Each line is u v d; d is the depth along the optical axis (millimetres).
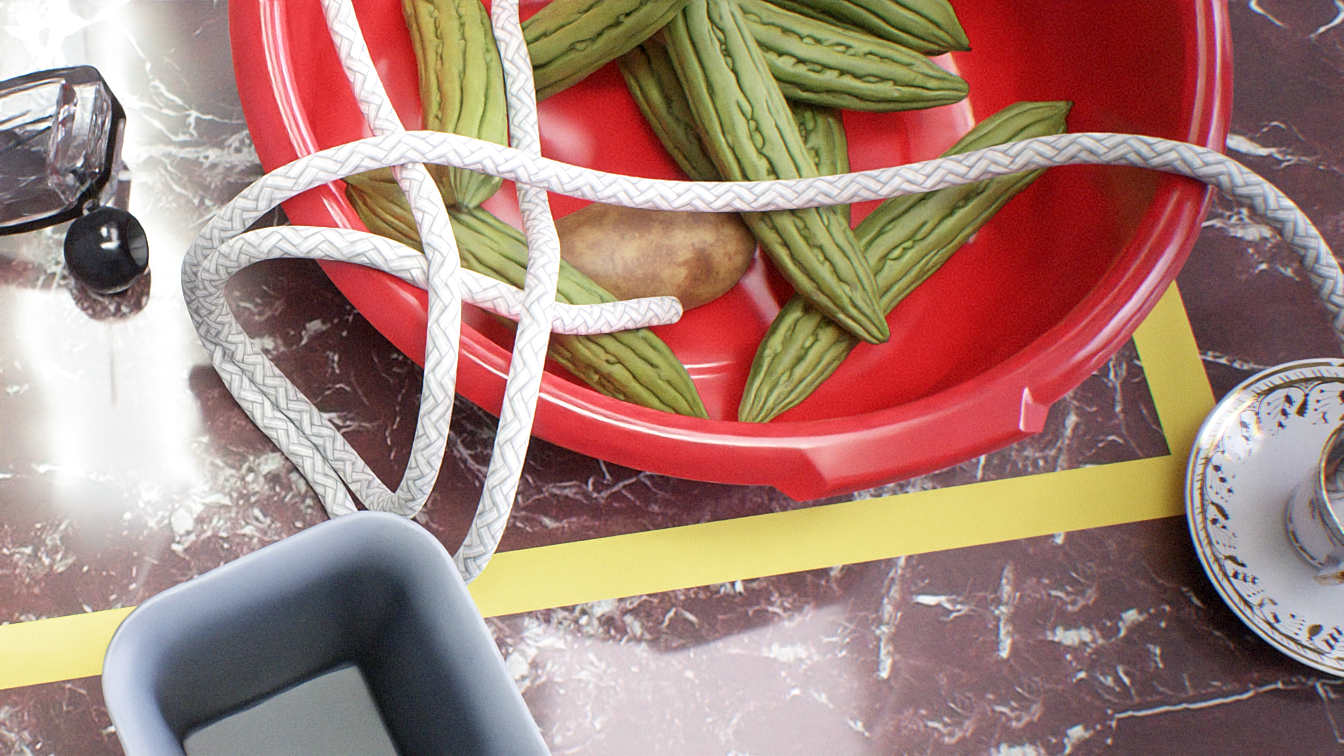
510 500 774
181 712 838
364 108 827
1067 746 875
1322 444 911
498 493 771
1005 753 874
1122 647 889
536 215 831
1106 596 896
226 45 975
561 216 946
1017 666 886
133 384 921
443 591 752
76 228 910
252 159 957
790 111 928
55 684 877
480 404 783
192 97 966
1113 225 833
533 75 905
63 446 911
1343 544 850
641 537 901
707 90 876
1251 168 963
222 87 968
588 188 831
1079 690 883
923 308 936
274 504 904
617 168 954
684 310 903
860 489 774
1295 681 885
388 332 790
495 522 777
